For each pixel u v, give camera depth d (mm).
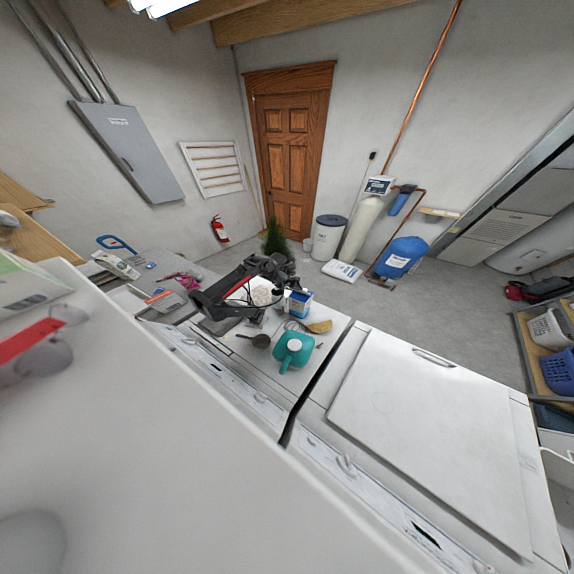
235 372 622
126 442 157
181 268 1124
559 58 870
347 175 1801
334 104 1434
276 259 569
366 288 2169
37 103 992
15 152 1025
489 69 984
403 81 1168
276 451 155
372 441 489
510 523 389
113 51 1079
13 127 979
